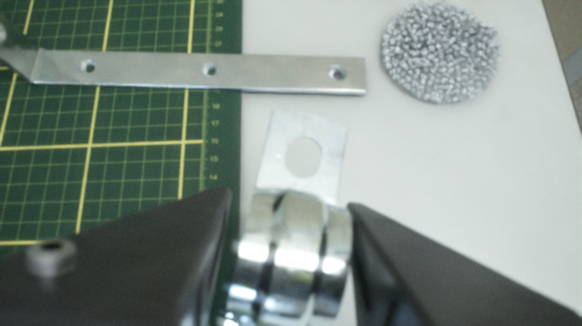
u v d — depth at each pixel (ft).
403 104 0.690
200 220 0.251
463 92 0.671
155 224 0.235
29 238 0.626
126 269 0.176
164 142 0.672
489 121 0.674
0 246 0.623
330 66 0.693
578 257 0.597
